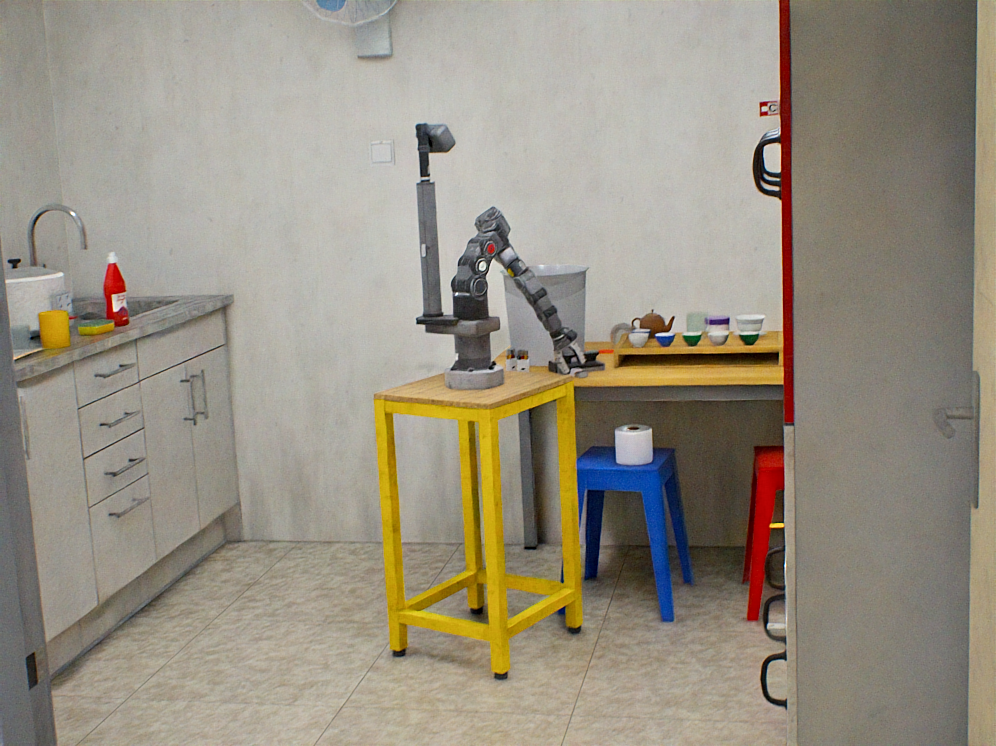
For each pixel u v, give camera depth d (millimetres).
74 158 4976
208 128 4858
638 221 4628
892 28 2153
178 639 4152
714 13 4457
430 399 3694
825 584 2337
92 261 5037
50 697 1335
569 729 3415
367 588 4524
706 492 4755
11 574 1248
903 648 2331
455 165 4712
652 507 4083
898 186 2195
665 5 4482
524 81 4615
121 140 4928
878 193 2203
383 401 3788
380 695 3673
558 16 4554
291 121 4795
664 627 4056
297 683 3780
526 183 4677
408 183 4756
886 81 2169
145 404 4342
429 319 3810
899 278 2221
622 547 4818
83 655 4061
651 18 4498
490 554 3672
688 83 4513
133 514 4254
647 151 4579
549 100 4610
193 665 3944
